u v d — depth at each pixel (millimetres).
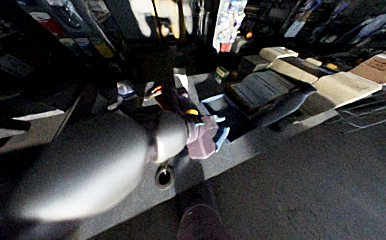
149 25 2716
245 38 2113
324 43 4275
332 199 1033
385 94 2439
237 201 977
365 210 992
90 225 229
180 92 198
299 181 1120
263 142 391
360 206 1010
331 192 1072
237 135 400
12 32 1370
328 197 1042
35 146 52
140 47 3075
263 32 2481
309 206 986
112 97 501
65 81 1868
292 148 1373
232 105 499
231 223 879
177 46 3751
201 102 472
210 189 892
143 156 71
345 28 3711
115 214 243
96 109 396
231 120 448
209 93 569
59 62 1871
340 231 888
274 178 1124
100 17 1302
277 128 447
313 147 1402
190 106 234
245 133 408
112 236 793
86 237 218
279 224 893
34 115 273
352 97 347
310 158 1298
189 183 292
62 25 1051
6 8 1812
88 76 2167
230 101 502
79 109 329
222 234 333
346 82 380
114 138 60
